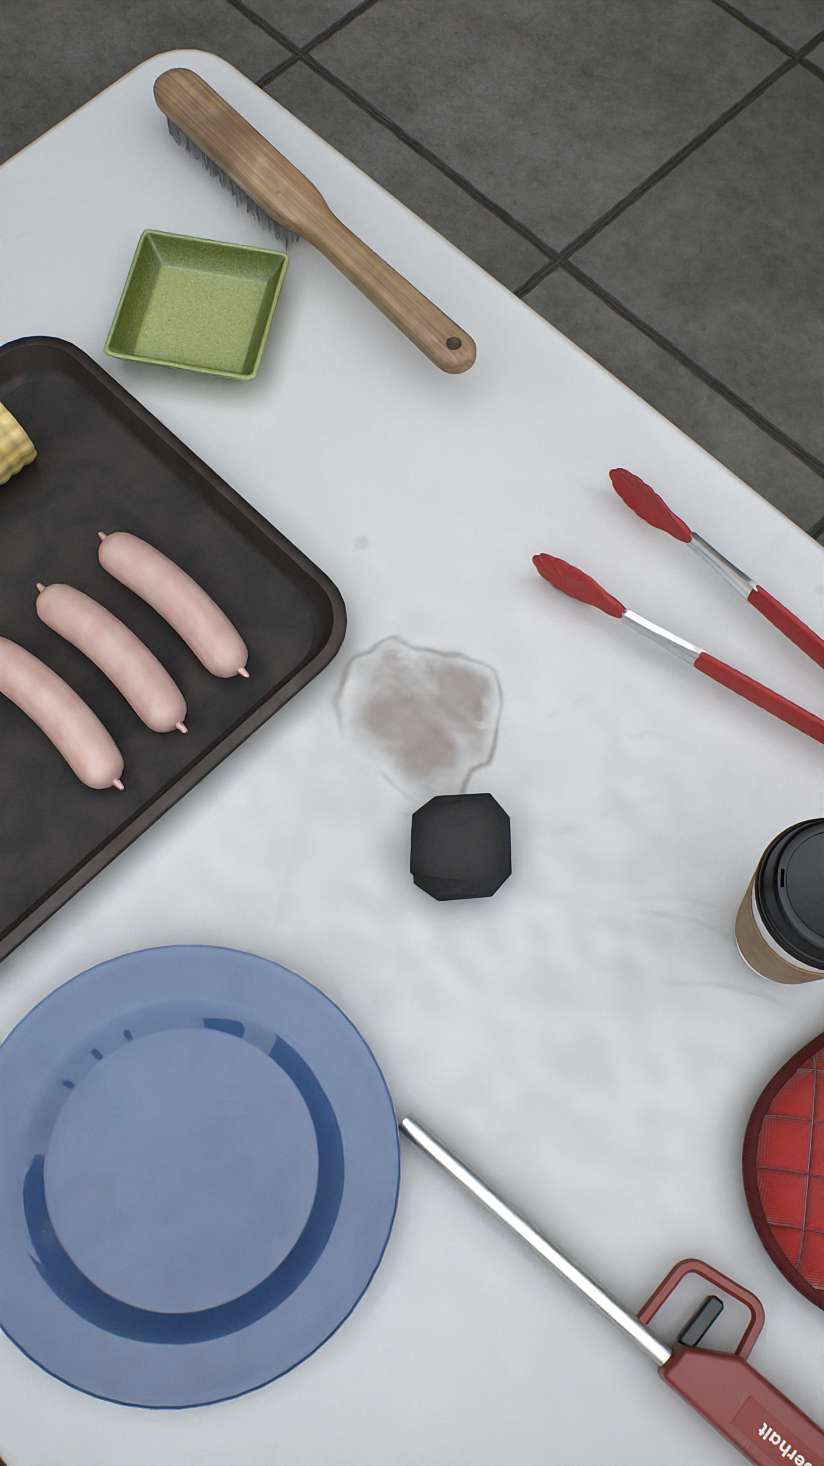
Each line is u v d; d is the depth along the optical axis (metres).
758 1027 0.674
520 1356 0.625
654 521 0.760
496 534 0.763
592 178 1.737
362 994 0.679
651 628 0.722
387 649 0.740
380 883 0.697
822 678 0.736
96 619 0.715
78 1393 0.618
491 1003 0.678
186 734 0.720
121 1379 0.603
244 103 0.862
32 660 0.710
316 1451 0.611
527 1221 0.631
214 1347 0.609
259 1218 0.637
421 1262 0.638
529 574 0.755
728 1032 0.673
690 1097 0.663
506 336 0.806
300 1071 0.654
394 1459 0.610
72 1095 0.654
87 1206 0.638
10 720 0.722
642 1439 0.613
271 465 0.776
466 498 0.770
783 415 1.624
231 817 0.708
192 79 0.823
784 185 1.736
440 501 0.770
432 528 0.764
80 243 0.826
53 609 0.719
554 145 1.754
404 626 0.744
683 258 1.698
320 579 0.731
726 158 1.749
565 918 0.692
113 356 0.776
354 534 0.762
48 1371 0.603
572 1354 0.625
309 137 0.854
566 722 0.726
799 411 1.626
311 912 0.692
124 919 0.690
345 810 0.710
